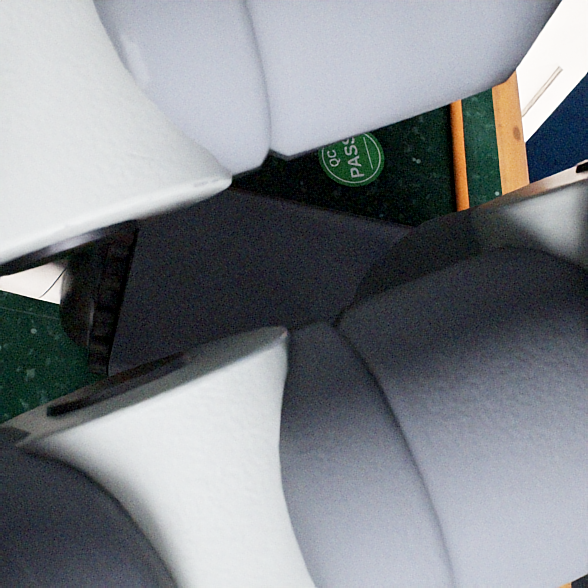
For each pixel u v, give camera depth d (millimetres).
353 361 54
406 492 50
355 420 51
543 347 53
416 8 52
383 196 186
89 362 149
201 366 53
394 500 50
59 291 151
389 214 186
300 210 148
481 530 51
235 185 182
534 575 54
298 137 56
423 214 187
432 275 60
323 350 55
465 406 52
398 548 50
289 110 54
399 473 51
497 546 52
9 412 162
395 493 50
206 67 50
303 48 51
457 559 52
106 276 142
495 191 191
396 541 50
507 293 56
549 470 52
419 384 52
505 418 52
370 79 54
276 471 51
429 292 57
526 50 59
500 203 62
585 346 53
